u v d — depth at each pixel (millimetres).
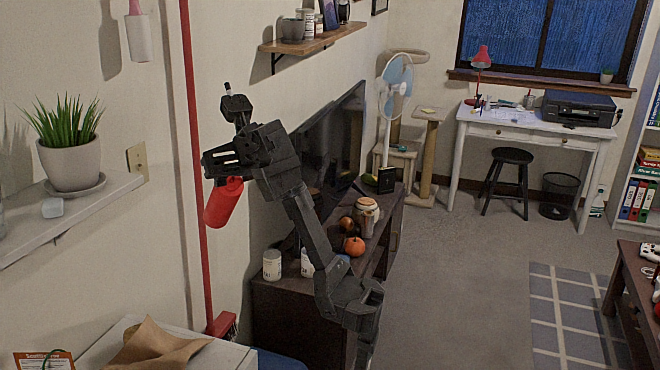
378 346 2486
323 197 2330
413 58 3534
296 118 2366
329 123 2230
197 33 1482
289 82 2212
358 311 804
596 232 3604
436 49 3866
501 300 2853
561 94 3501
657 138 3583
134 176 1067
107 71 1163
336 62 2814
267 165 819
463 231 3551
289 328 2142
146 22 1150
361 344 854
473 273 3086
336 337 2078
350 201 2792
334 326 2059
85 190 967
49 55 1006
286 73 2164
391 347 2483
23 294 1041
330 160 2340
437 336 2566
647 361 2250
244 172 876
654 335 1972
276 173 779
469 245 3382
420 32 3856
